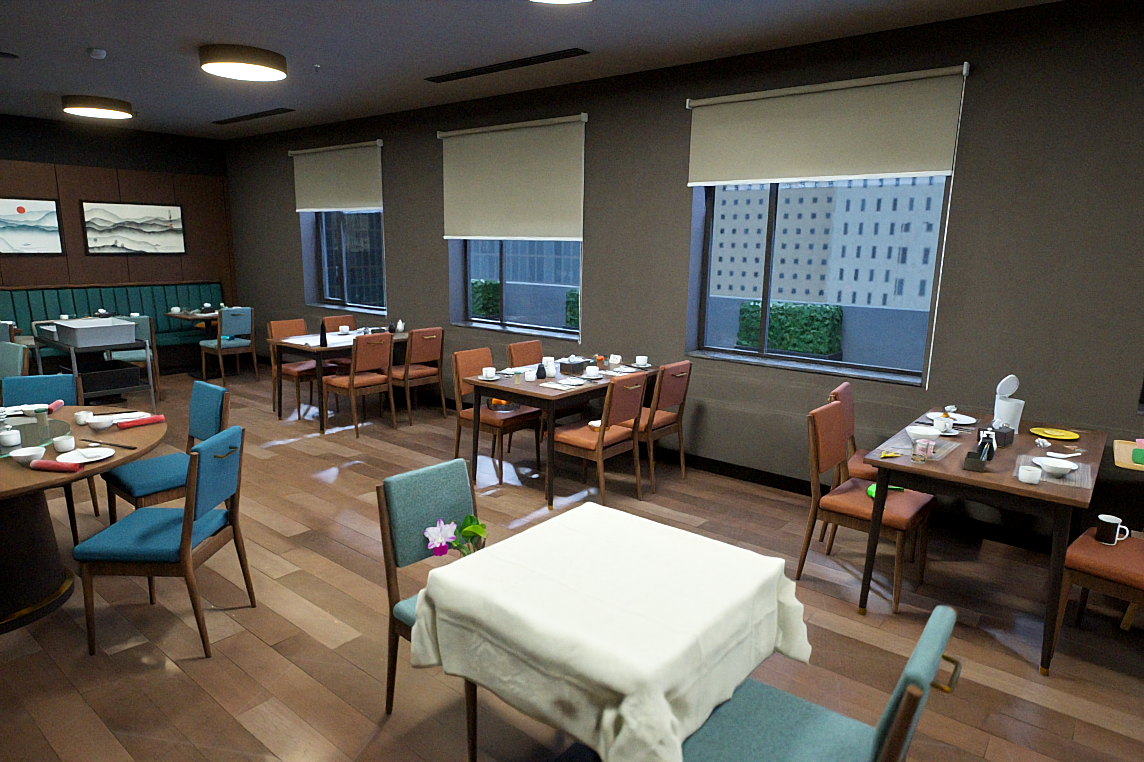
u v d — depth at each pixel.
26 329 7.579
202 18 3.956
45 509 3.181
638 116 5.093
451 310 6.744
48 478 2.652
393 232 7.095
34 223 7.595
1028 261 3.721
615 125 5.229
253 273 9.048
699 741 1.708
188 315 8.042
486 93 5.863
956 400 4.039
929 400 4.130
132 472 3.573
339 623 3.068
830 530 3.779
